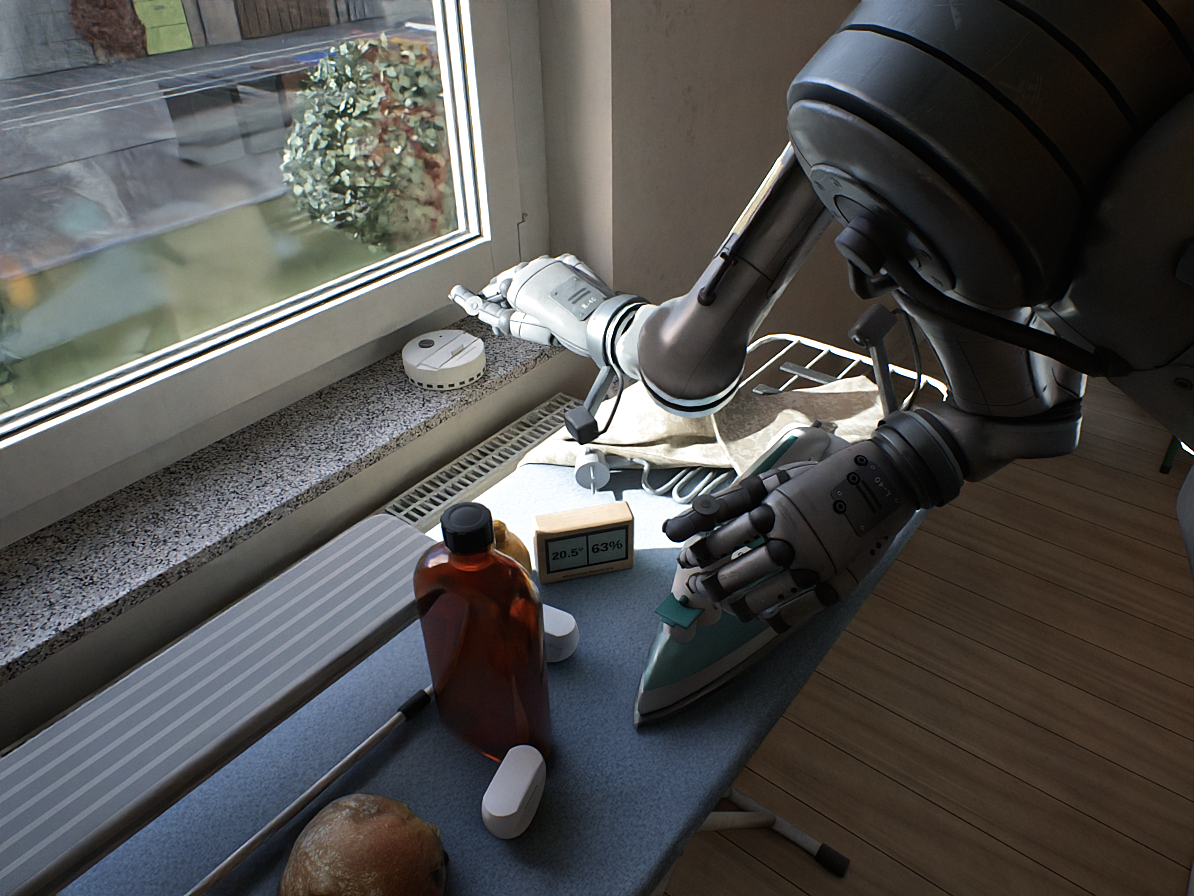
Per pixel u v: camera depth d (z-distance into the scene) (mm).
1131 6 183
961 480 511
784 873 1426
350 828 507
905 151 198
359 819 518
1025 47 187
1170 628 1858
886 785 1557
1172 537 2103
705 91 1372
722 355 590
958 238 206
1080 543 2090
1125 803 1520
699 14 1286
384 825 515
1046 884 1403
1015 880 1410
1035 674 1761
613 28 1144
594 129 1236
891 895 1393
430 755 619
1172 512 2182
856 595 747
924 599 1942
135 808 481
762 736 636
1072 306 220
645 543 806
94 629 804
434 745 626
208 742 514
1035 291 220
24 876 448
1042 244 201
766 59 1488
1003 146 190
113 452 913
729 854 1454
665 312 606
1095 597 1939
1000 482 2297
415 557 648
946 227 205
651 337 603
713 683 659
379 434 1038
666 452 916
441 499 1119
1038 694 1719
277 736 634
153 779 494
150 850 562
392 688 669
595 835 566
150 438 941
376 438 1031
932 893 1394
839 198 238
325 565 642
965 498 2243
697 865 1439
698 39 1307
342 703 658
